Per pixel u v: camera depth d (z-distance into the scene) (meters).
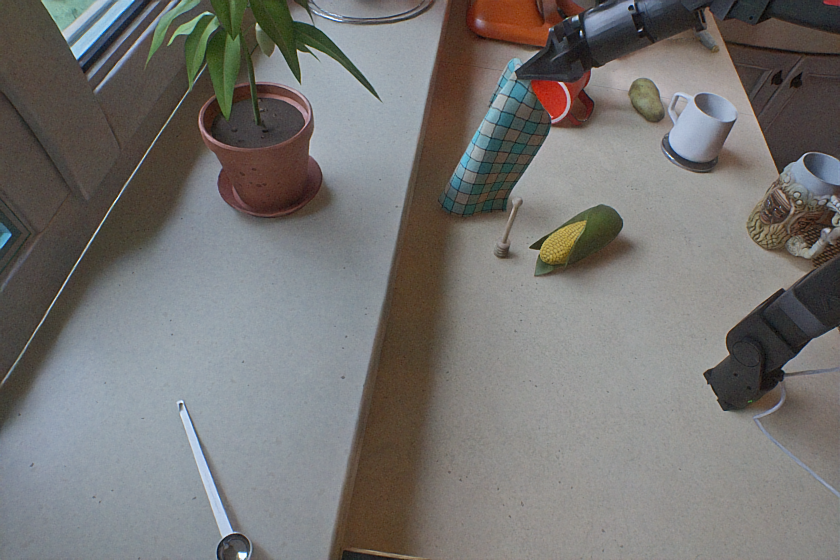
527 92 0.610
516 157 0.696
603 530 0.529
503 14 1.013
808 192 0.677
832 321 0.461
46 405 0.436
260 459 0.428
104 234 0.545
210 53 0.413
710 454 0.584
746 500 0.556
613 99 0.963
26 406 0.434
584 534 0.526
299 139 0.504
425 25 0.831
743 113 0.982
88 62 0.486
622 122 0.924
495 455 0.566
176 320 0.494
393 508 0.527
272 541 0.393
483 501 0.537
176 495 0.406
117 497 0.400
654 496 0.553
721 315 0.698
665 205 0.811
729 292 0.722
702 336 0.676
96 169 0.501
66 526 0.385
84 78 0.461
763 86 1.691
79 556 0.375
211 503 0.397
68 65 0.439
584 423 0.595
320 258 0.550
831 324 0.464
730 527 0.538
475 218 0.763
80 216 0.515
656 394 0.623
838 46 1.542
